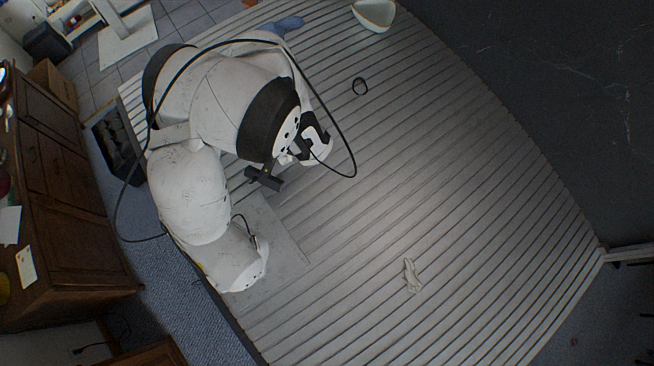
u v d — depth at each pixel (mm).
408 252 924
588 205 921
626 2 449
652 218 660
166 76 304
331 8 1207
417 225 948
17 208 883
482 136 1056
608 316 1571
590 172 848
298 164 998
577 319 1579
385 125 1043
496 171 1005
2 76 1059
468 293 898
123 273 1441
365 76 1100
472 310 871
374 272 918
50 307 928
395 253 923
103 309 1386
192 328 1576
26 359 845
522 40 824
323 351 838
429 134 1038
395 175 993
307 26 1171
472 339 845
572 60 697
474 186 987
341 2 1220
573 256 916
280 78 336
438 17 1095
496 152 1039
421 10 1148
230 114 302
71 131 1614
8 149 960
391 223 949
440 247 929
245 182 988
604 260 904
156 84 310
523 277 898
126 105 1071
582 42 631
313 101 1065
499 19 851
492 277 900
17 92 1114
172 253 1696
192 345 1547
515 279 898
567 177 966
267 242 912
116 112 1585
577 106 772
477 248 928
